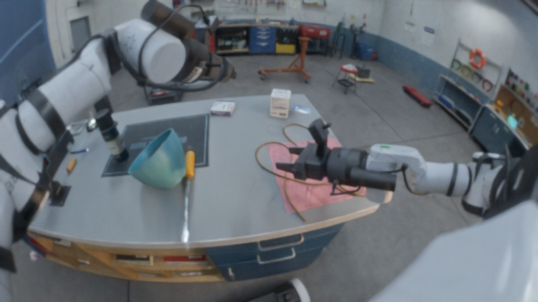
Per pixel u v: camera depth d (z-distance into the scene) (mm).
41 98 100
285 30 3052
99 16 3335
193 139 713
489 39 1772
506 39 1263
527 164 56
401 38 4696
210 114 857
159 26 193
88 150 625
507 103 1747
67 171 509
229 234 447
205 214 484
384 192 356
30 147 97
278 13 4831
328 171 410
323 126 408
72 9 2147
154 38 192
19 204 68
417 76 4486
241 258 664
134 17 3843
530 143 1163
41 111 101
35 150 106
